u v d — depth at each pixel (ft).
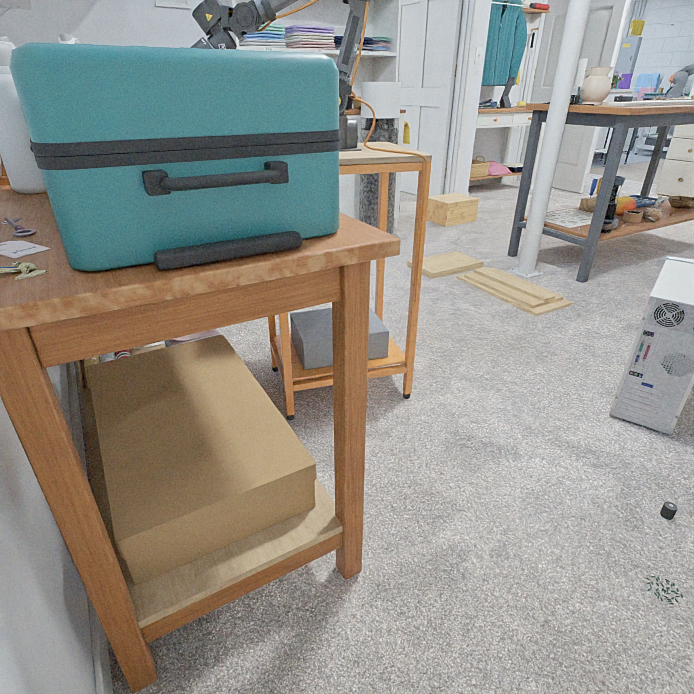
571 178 15.333
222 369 4.000
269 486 2.884
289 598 3.211
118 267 1.744
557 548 3.564
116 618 2.388
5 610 1.561
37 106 1.440
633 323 6.935
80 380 4.347
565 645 2.948
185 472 2.939
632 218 8.961
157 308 1.852
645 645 2.949
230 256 1.818
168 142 1.642
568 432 4.755
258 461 3.027
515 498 3.994
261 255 1.917
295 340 5.188
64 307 1.554
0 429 2.080
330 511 3.184
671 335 4.327
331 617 3.098
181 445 3.158
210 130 1.697
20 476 2.190
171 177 1.618
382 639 2.976
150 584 2.716
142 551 2.600
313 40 9.109
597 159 22.226
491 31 13.441
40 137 1.484
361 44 3.721
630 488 4.097
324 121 1.895
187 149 1.699
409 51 13.527
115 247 1.704
